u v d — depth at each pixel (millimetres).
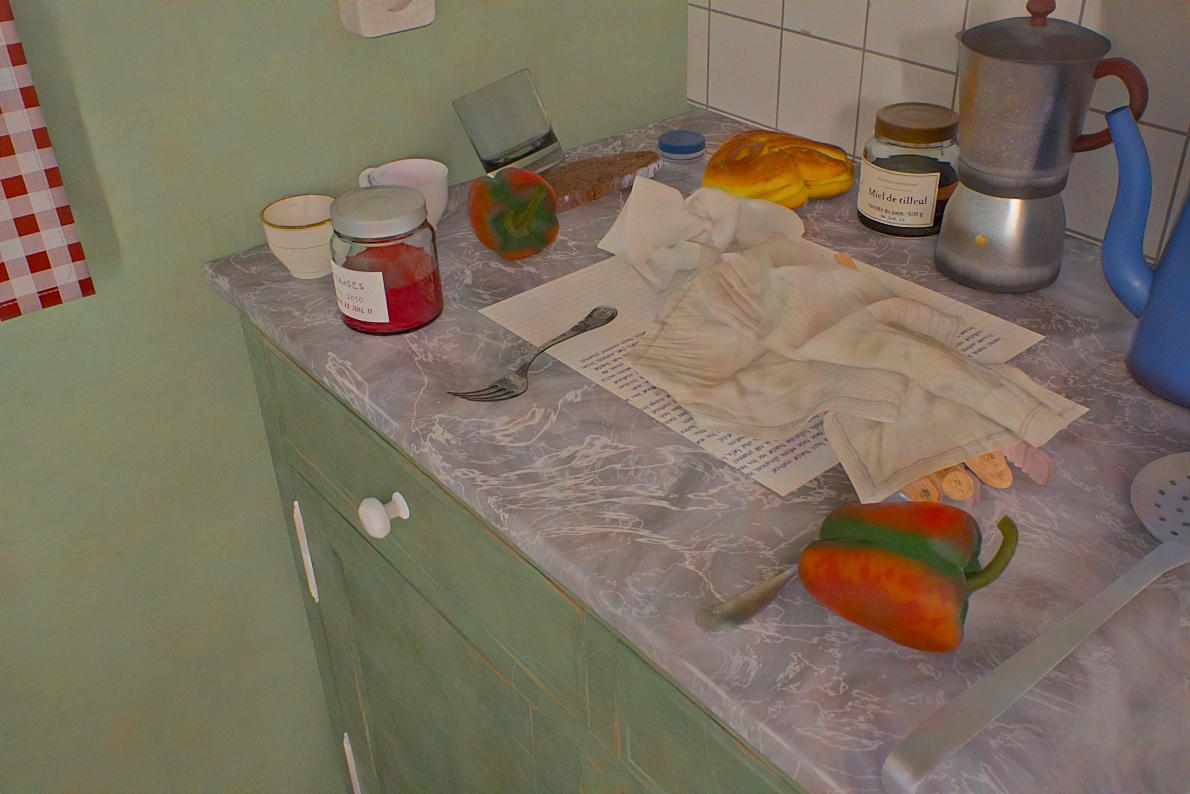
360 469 932
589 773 788
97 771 1194
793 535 677
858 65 1124
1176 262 757
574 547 674
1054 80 825
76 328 990
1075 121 853
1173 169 916
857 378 735
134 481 1085
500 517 708
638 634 622
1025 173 871
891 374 730
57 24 883
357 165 1098
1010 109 845
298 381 975
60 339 985
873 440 703
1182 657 587
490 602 817
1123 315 886
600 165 1142
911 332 757
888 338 732
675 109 1332
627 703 702
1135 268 794
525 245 983
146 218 989
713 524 688
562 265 988
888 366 722
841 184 1075
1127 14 900
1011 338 861
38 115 818
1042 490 706
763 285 852
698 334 864
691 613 624
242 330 1092
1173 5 870
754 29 1215
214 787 1307
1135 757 535
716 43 1266
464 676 915
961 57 877
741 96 1266
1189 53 874
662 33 1273
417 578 919
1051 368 825
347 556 1044
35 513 1035
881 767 535
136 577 1129
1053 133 851
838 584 573
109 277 990
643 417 787
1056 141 856
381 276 859
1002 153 867
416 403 810
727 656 597
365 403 820
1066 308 898
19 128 815
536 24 1162
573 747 794
